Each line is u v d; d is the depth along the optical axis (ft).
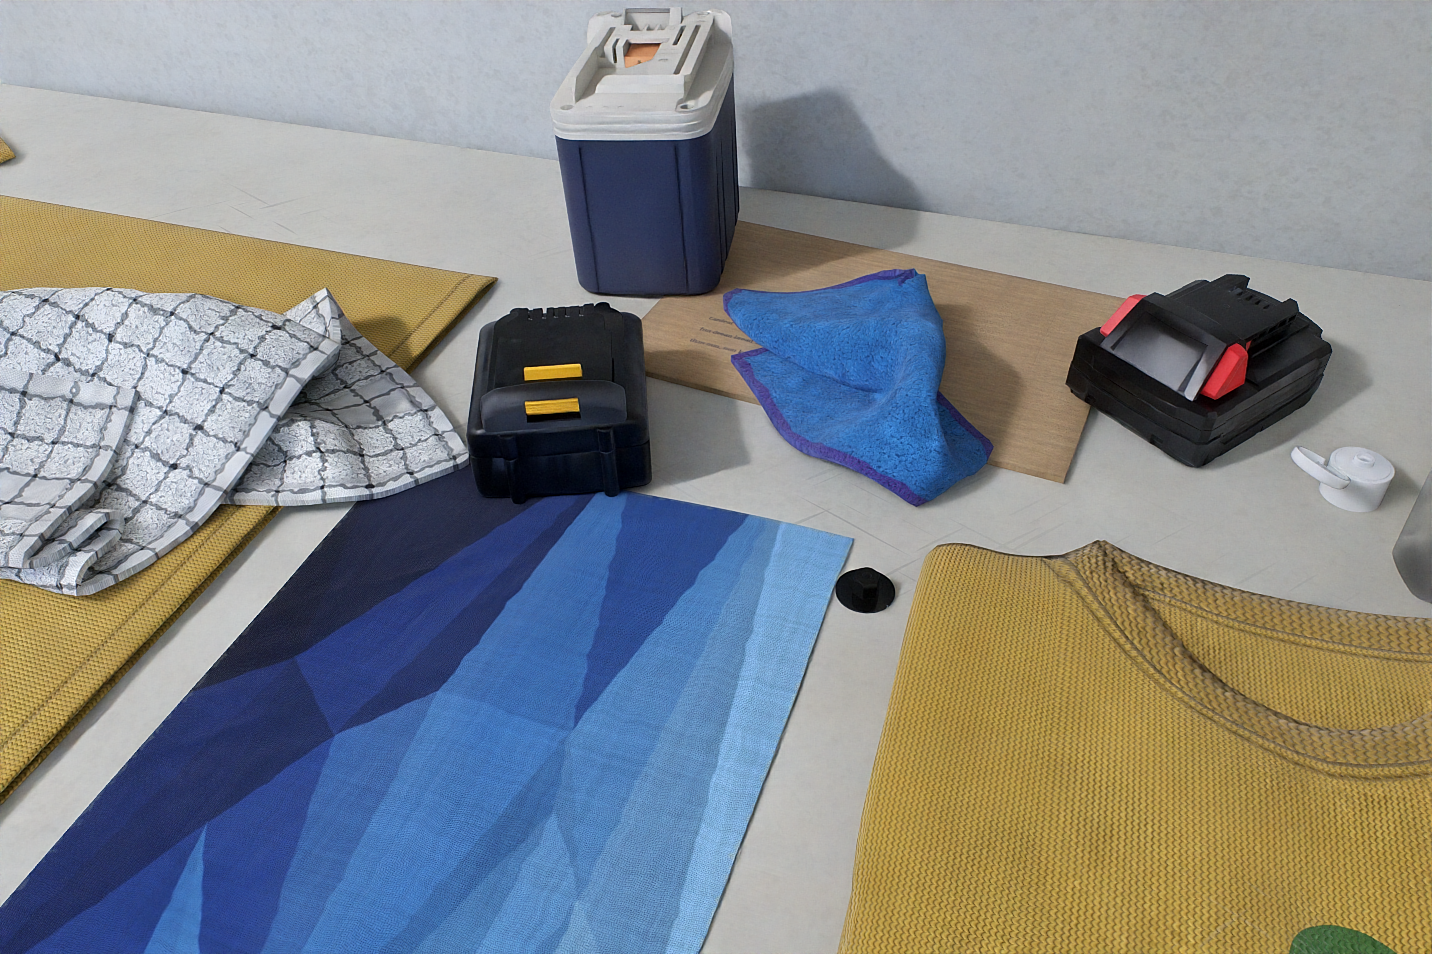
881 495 1.727
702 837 1.283
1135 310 1.792
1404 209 2.183
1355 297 2.134
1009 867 1.125
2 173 2.619
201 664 1.492
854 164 2.485
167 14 2.825
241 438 1.705
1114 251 2.277
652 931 1.200
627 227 2.063
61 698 1.430
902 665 1.312
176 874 1.258
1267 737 1.249
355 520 1.693
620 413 1.635
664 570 1.606
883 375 1.835
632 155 1.977
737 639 1.507
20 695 1.436
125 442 1.714
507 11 2.530
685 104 1.946
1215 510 1.691
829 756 1.369
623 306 2.146
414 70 2.696
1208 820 1.157
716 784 1.336
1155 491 1.725
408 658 1.490
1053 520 1.680
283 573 1.618
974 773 1.211
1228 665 1.356
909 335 1.784
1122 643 1.361
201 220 2.431
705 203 2.033
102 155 2.686
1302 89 2.115
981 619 1.374
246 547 1.660
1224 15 2.082
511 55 2.591
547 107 2.642
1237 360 1.695
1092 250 2.281
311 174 2.593
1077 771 1.217
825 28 2.328
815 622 1.527
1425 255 2.220
